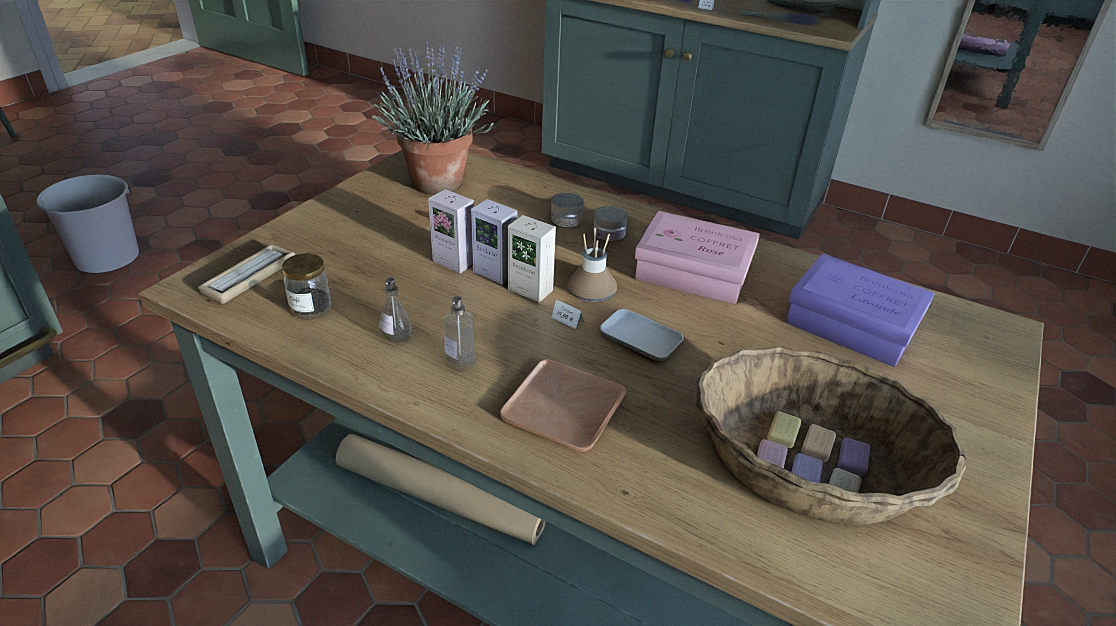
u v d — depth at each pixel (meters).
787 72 2.706
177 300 1.301
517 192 1.667
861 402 1.090
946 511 1.005
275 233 1.488
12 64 3.765
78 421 2.115
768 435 1.076
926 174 3.065
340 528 1.631
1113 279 2.920
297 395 1.283
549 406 1.127
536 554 1.600
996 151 2.895
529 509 1.109
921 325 1.337
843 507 0.928
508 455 1.051
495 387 1.160
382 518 1.656
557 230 1.544
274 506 1.707
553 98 3.242
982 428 1.135
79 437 2.068
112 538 1.817
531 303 1.339
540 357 1.222
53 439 2.058
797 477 0.909
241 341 1.221
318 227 1.513
